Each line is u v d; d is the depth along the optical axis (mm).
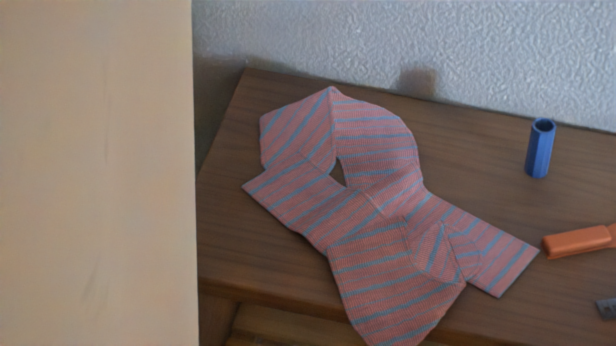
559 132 1635
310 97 1637
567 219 1541
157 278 652
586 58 1588
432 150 1608
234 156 1592
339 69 1683
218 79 1738
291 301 1459
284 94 1665
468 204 1552
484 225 1527
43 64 439
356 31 1640
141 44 560
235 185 1561
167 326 683
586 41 1573
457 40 1614
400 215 1485
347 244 1479
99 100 510
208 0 1661
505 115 1652
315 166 1576
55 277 492
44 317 492
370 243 1477
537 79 1623
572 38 1574
